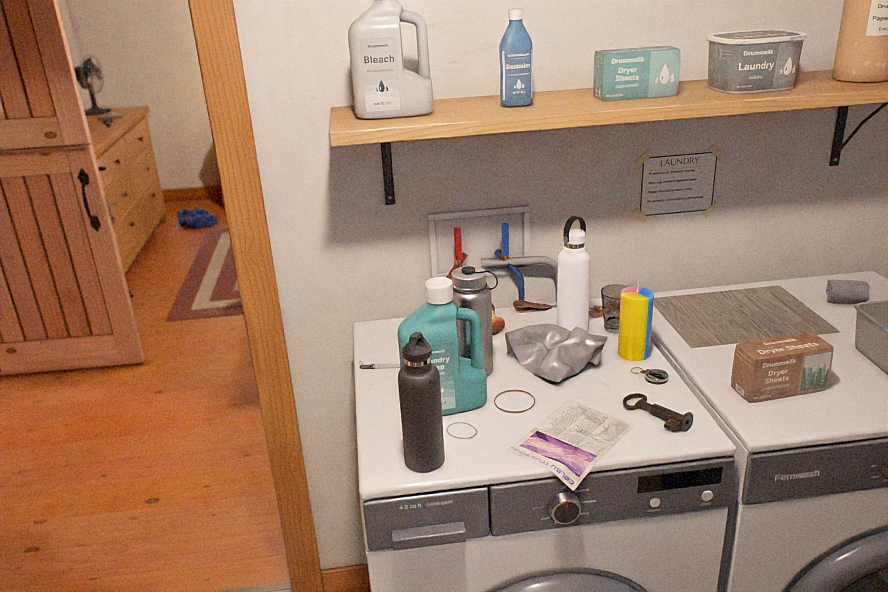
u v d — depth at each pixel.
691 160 1.938
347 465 2.199
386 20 1.547
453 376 1.481
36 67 3.195
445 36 1.743
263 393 2.045
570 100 1.702
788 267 2.105
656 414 1.467
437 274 1.975
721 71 1.683
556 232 1.977
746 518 1.460
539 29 1.762
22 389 3.646
